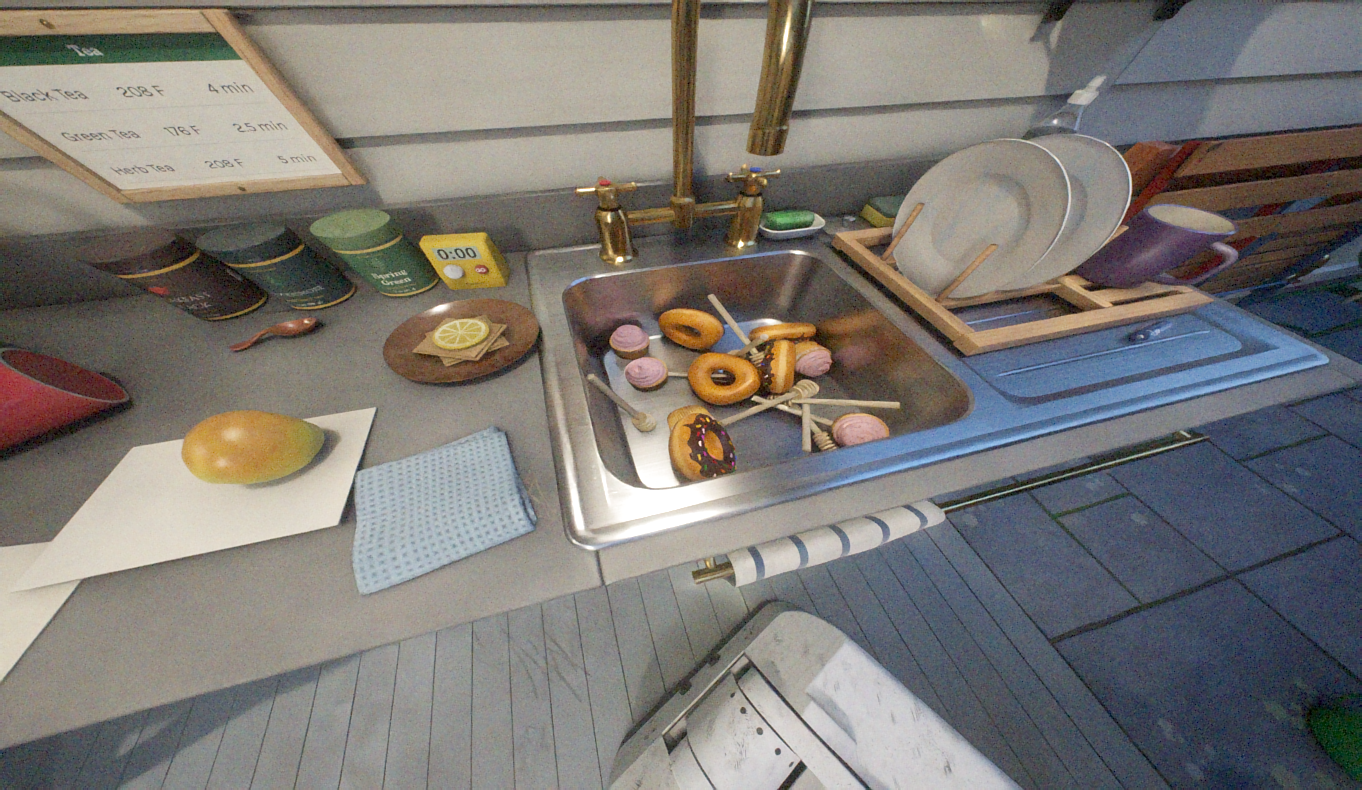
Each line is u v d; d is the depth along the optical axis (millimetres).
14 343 384
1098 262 429
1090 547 1036
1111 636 900
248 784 726
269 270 367
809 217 514
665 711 699
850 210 591
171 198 362
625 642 883
